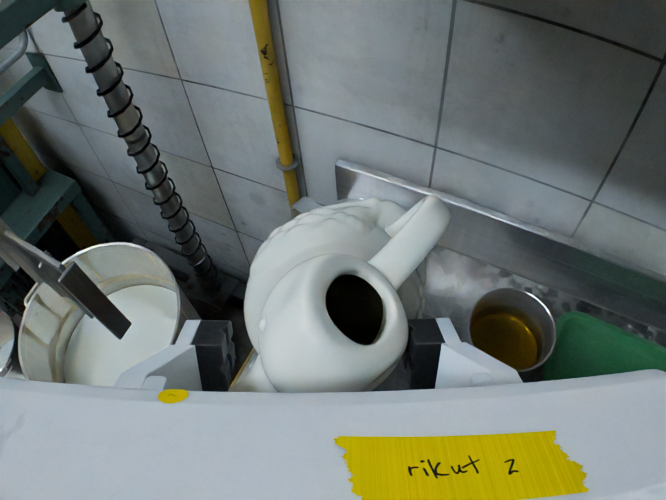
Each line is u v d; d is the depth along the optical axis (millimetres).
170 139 823
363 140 607
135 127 679
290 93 595
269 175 774
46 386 99
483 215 576
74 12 495
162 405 96
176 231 900
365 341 261
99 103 833
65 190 1058
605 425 89
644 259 526
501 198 573
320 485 78
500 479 78
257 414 95
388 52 476
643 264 533
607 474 77
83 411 92
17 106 783
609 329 564
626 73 363
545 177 511
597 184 479
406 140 571
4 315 1219
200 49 596
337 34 486
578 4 337
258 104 640
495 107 470
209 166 838
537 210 558
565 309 603
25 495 69
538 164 501
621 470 77
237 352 1086
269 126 670
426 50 453
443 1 399
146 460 81
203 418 93
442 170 584
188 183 930
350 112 576
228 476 79
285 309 129
